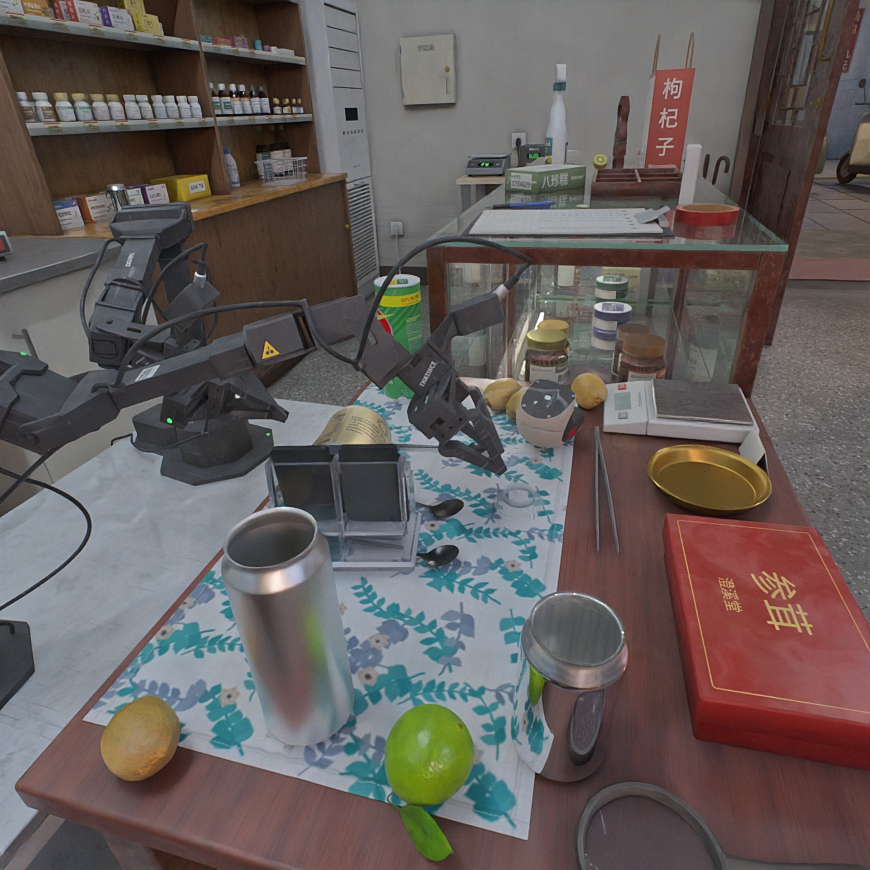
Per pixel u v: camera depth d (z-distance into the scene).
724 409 0.748
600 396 0.814
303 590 0.334
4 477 1.539
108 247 1.565
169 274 0.927
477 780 0.377
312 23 3.151
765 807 0.357
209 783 0.382
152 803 0.372
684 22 3.186
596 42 3.330
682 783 0.371
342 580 0.545
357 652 0.471
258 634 0.342
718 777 0.374
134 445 1.089
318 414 1.211
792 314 3.424
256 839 0.351
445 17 3.462
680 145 1.453
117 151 2.261
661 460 0.686
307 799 0.371
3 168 1.704
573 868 0.332
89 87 2.115
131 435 1.129
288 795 0.374
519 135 3.629
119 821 0.366
